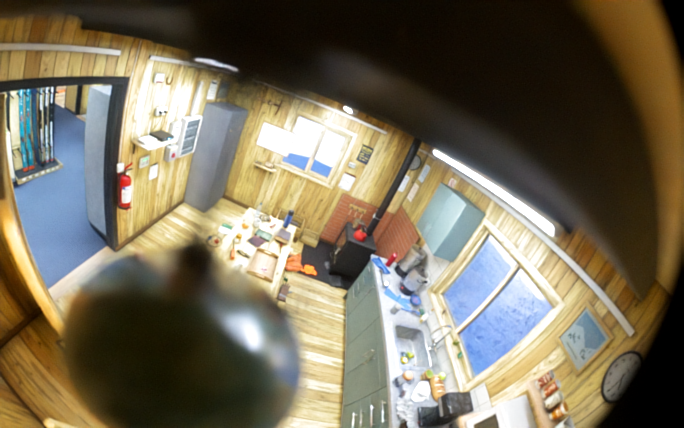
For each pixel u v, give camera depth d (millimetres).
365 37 88
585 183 69
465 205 1746
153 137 2286
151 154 2499
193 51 91
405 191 3747
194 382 137
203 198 155
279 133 3924
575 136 67
